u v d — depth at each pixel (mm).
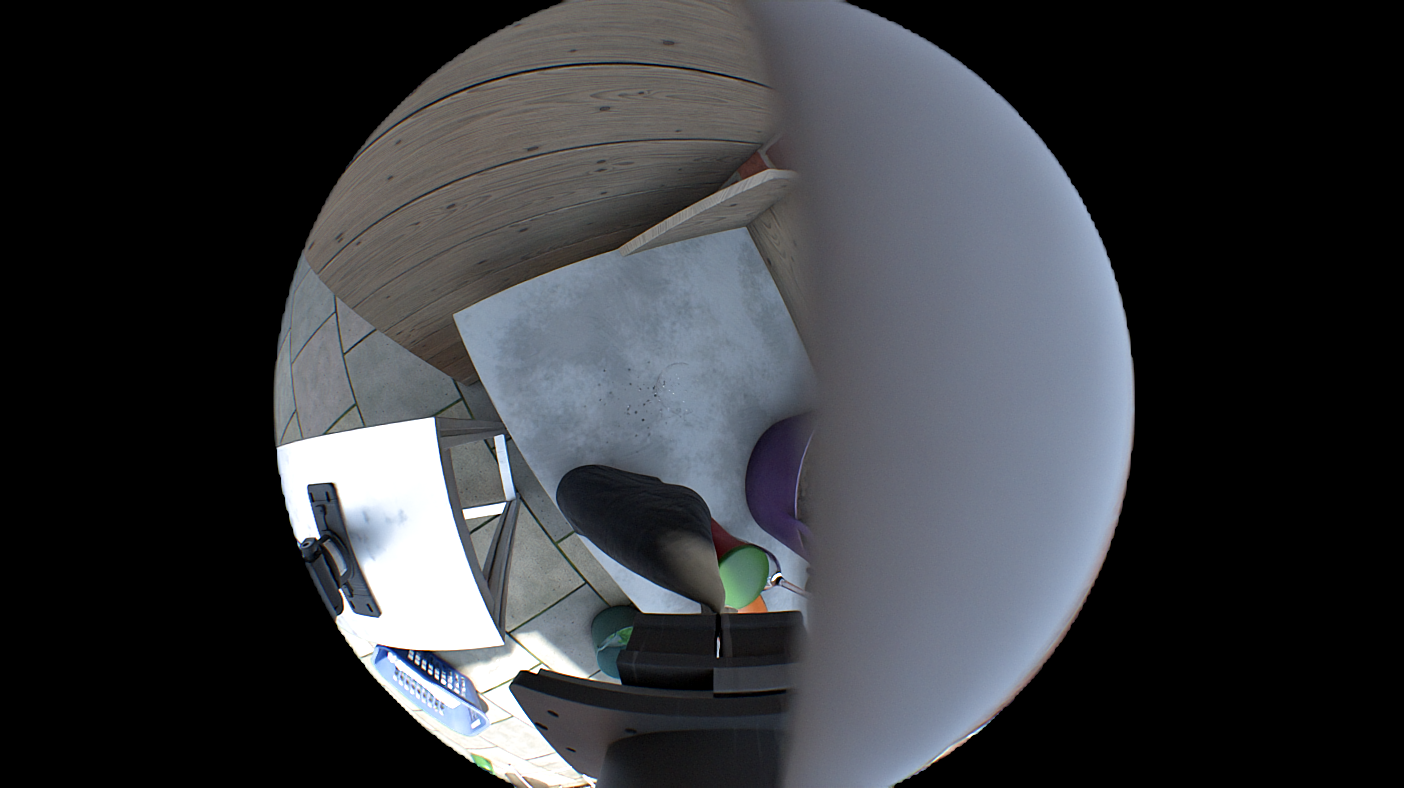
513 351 315
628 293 391
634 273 397
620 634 1114
